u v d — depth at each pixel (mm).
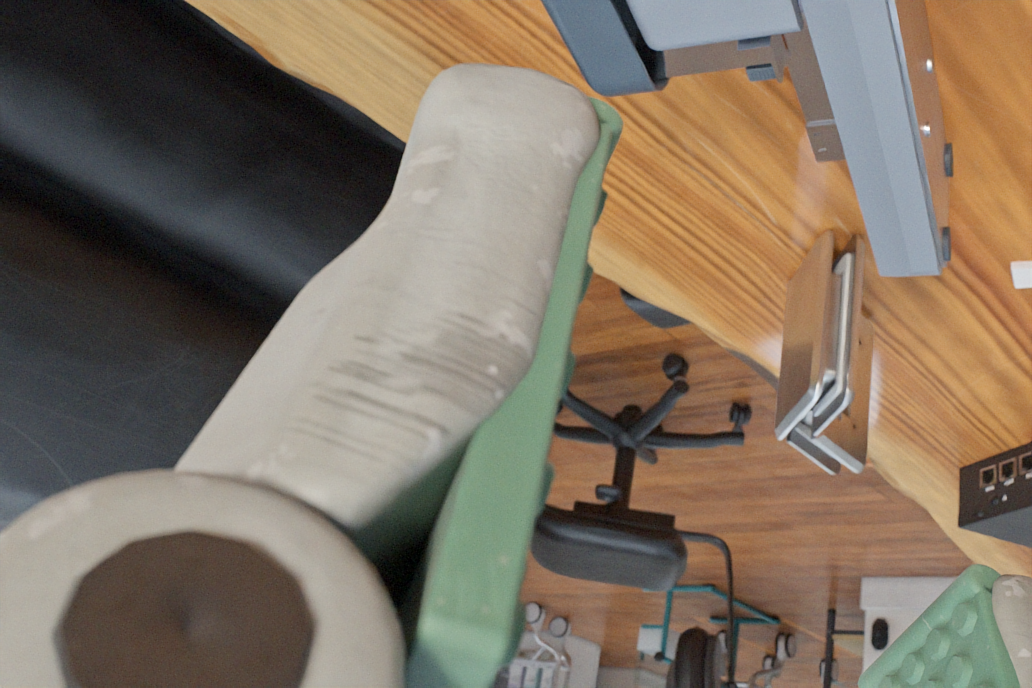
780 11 333
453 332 54
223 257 633
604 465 3358
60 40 557
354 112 683
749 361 705
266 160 636
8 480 546
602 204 71
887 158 382
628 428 2674
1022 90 430
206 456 51
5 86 542
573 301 60
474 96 70
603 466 3369
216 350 606
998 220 511
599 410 2666
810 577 4118
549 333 57
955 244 536
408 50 475
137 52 586
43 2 551
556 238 63
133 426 576
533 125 69
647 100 477
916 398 703
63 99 561
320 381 51
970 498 775
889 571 3858
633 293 649
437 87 71
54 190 569
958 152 471
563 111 71
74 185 579
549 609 5571
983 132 457
